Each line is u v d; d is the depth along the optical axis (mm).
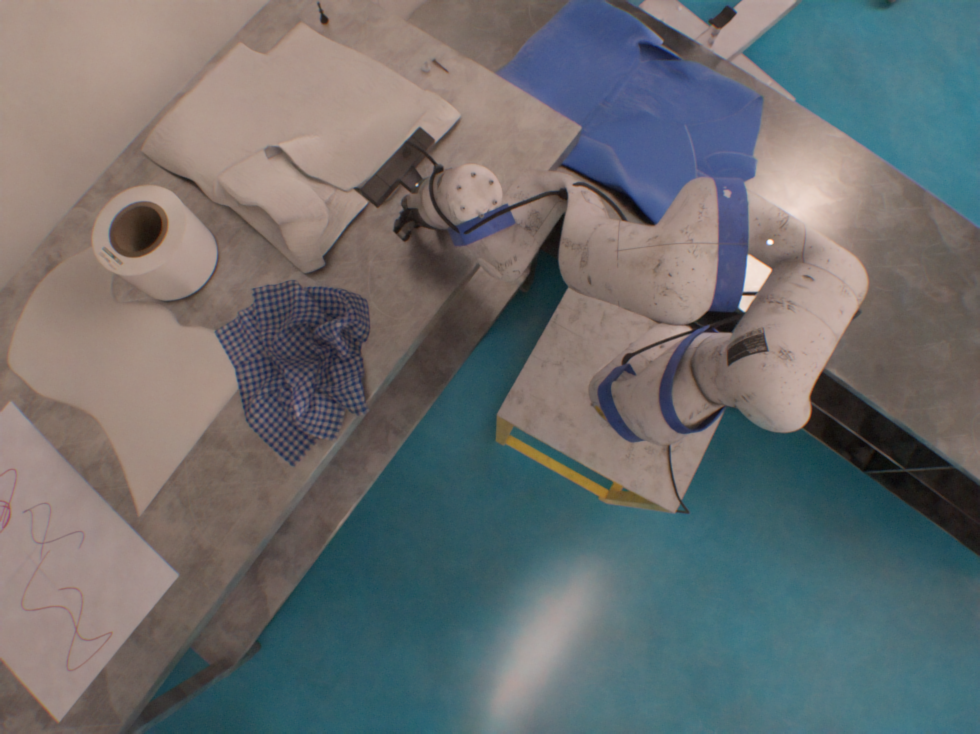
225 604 1424
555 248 1790
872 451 1661
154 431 870
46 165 901
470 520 1669
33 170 886
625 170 1393
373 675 1575
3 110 784
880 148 1946
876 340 1316
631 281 520
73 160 941
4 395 882
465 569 1639
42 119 848
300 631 1598
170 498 851
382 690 1566
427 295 922
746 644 1597
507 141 983
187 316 912
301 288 909
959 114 1985
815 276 485
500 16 1501
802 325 477
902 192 1401
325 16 1024
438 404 1740
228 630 1411
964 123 1977
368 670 1577
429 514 1672
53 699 783
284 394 875
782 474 1701
